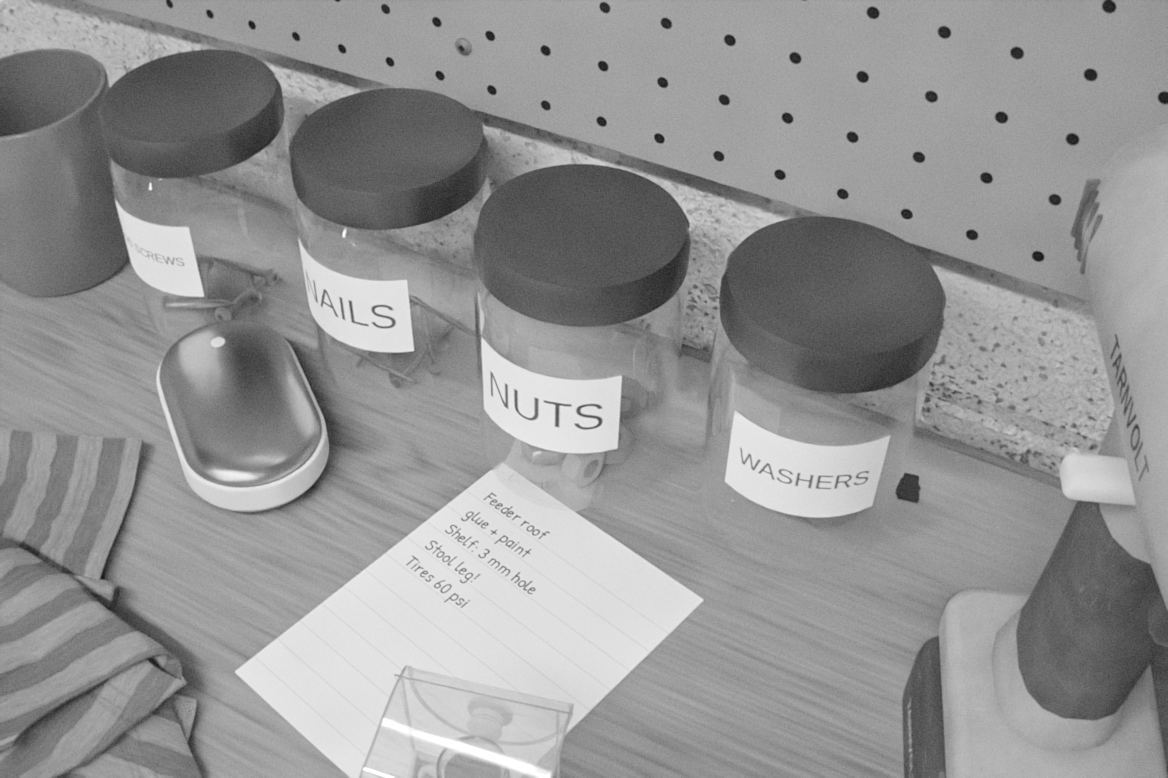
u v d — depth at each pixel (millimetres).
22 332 591
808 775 435
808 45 451
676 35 475
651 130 508
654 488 528
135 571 493
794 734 447
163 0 591
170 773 419
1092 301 300
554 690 458
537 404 478
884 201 477
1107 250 291
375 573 494
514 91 528
